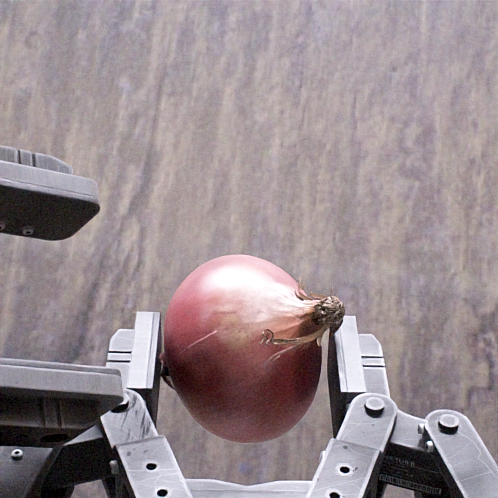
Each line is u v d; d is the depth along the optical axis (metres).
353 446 0.266
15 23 0.521
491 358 0.465
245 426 0.307
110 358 0.308
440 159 0.502
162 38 0.521
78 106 0.505
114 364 0.306
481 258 0.483
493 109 0.513
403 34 0.528
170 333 0.308
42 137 0.498
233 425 0.306
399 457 0.284
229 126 0.504
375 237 0.485
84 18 0.524
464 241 0.486
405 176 0.497
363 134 0.505
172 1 0.530
